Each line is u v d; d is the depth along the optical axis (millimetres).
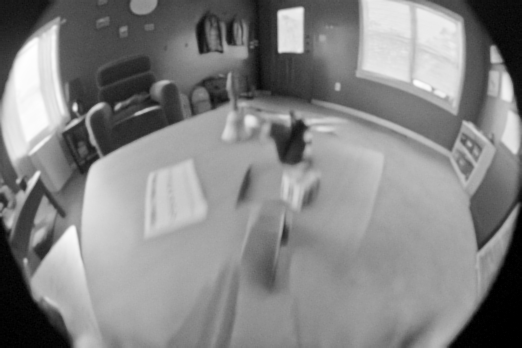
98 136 783
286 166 291
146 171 287
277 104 2540
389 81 1526
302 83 2598
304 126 249
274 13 2124
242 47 2509
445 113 1029
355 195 222
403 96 1473
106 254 126
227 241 172
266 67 2937
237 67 2656
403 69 1309
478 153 444
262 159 313
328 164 293
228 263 93
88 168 1142
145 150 365
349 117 2072
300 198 195
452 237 391
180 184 253
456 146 946
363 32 1407
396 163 1098
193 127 473
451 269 244
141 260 136
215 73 2397
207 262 148
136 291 101
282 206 215
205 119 530
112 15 744
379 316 281
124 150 375
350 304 370
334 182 250
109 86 1067
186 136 419
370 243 578
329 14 1569
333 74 2115
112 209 194
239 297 117
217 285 66
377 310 307
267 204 219
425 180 872
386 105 1733
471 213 403
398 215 672
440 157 1156
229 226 190
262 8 2189
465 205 509
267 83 3130
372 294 375
